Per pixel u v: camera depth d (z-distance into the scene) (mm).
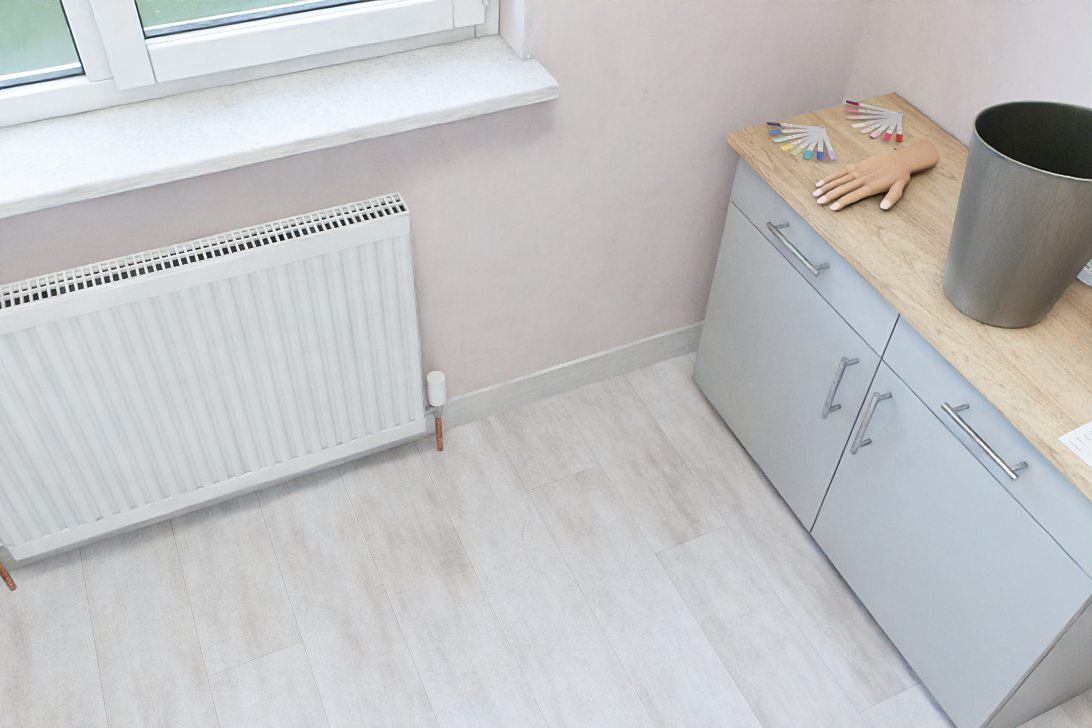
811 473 2051
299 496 2257
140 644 1991
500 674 1973
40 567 2105
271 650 1992
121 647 1985
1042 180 1351
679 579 2140
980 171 1415
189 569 2115
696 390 2531
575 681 1968
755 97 2104
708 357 2324
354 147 1765
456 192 1933
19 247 1621
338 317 1893
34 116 1593
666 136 2071
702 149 2143
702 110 2064
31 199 1469
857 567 1991
